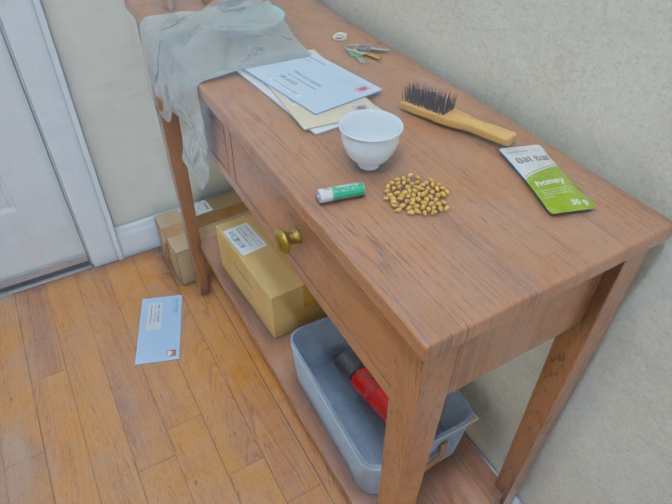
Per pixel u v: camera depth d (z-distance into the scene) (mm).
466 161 635
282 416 1281
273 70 792
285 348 1200
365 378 1081
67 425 1254
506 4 681
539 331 610
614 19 565
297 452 1215
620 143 606
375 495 963
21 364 1377
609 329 707
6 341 1430
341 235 534
